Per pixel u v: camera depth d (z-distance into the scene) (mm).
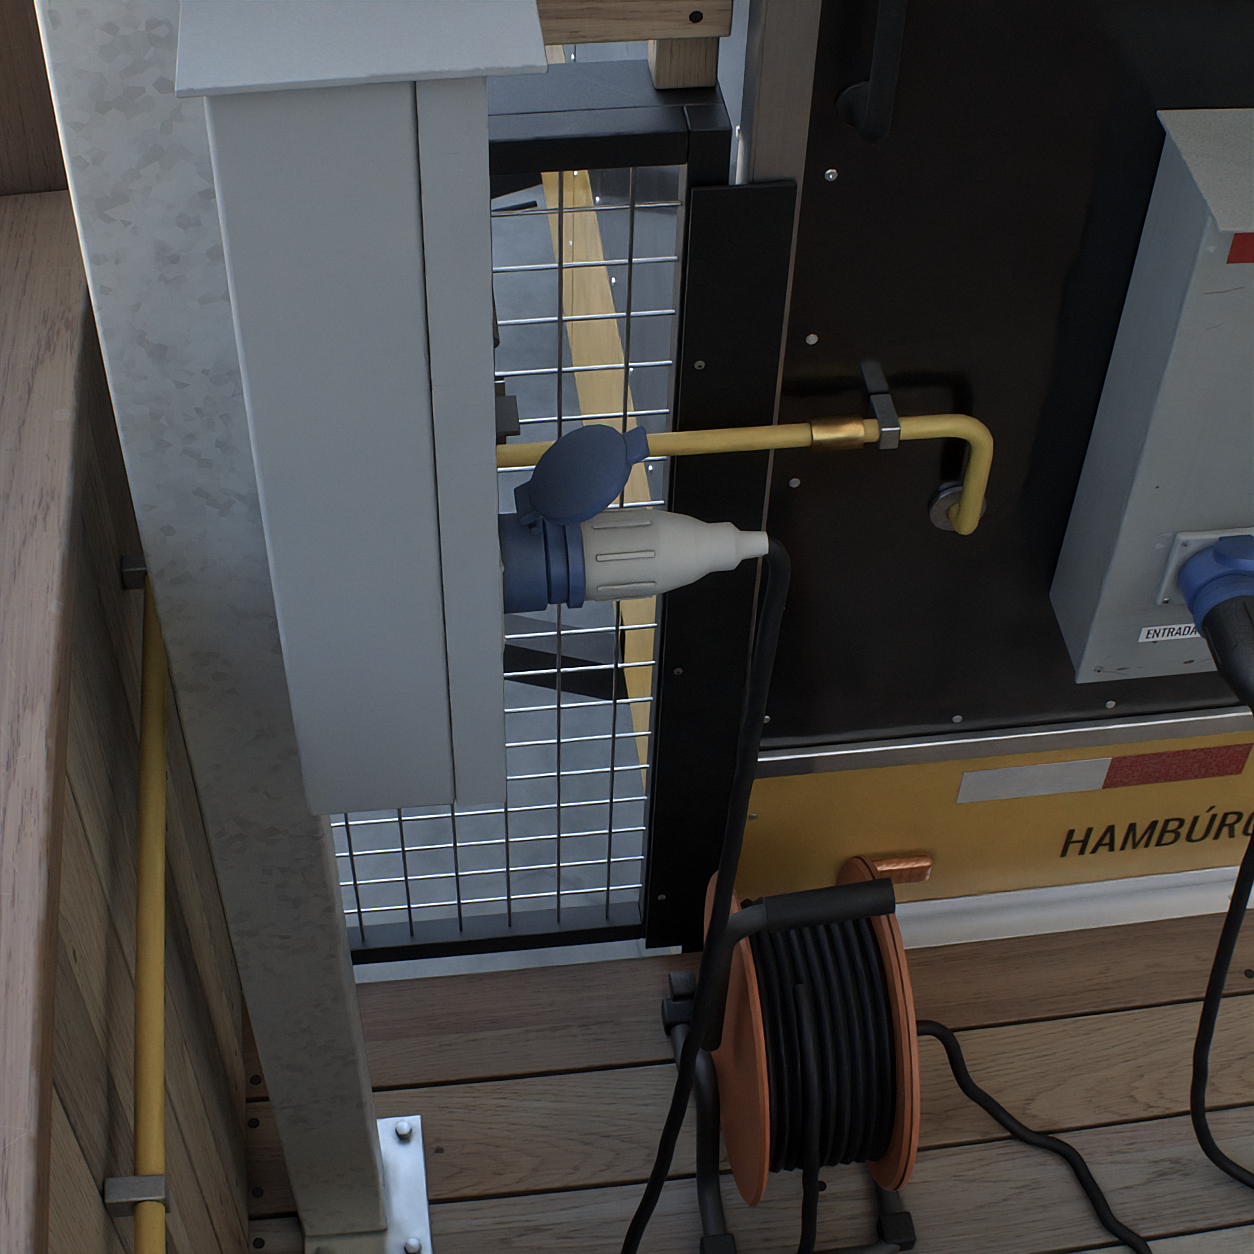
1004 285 1487
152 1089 1157
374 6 862
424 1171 1921
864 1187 1929
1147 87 1364
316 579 1066
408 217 898
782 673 1798
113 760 1319
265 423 979
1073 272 1485
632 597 1276
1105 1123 1982
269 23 852
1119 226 1457
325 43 843
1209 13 1322
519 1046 2023
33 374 1182
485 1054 2016
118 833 1314
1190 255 1372
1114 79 1356
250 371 953
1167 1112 1986
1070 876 2118
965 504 1611
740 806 1459
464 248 915
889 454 1607
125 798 1358
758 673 1362
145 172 966
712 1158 1880
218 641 1228
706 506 1611
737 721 1826
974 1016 2056
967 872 2084
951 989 2077
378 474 1015
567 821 2755
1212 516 1558
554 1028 2038
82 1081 1087
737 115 1421
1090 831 2057
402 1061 2008
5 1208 840
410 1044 2021
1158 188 1417
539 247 3554
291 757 1321
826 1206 1915
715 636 1733
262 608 1211
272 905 1446
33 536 1096
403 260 916
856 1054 1707
